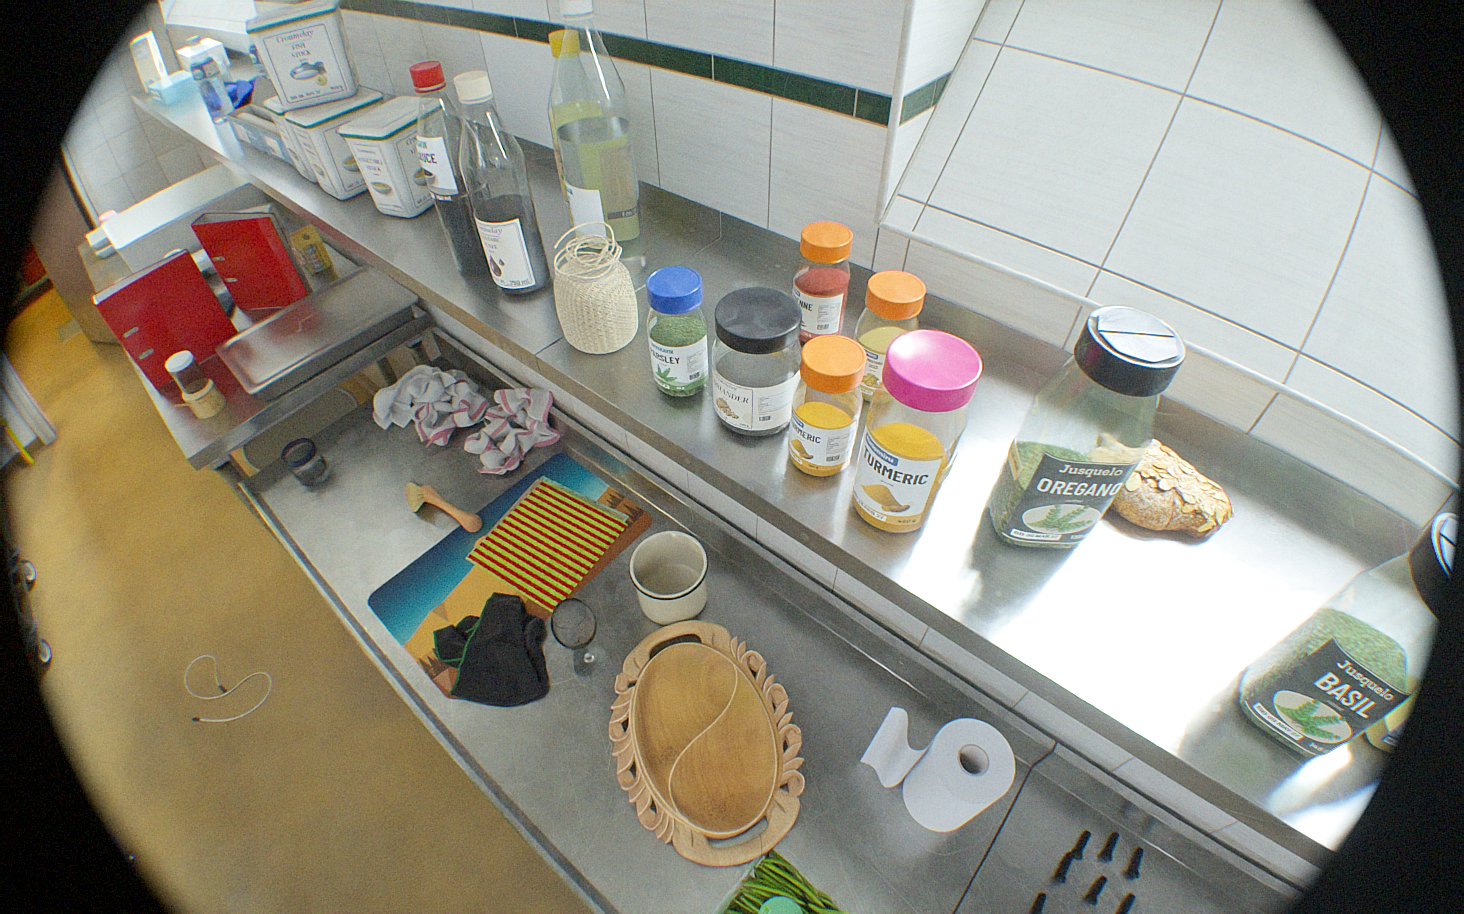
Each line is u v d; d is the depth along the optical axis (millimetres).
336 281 1891
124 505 2683
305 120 907
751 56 698
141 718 2009
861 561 539
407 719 2065
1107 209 612
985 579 524
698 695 1220
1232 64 552
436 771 1951
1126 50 602
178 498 2713
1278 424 553
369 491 1590
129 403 3172
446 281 839
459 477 1619
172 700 2067
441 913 1672
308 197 1040
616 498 1565
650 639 1279
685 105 804
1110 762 1028
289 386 1642
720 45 715
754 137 766
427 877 1737
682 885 1011
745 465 612
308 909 1649
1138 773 994
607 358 724
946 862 1024
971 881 1009
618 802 1102
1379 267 490
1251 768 408
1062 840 1036
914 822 1071
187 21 2012
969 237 678
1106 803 1037
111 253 2261
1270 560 526
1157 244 589
